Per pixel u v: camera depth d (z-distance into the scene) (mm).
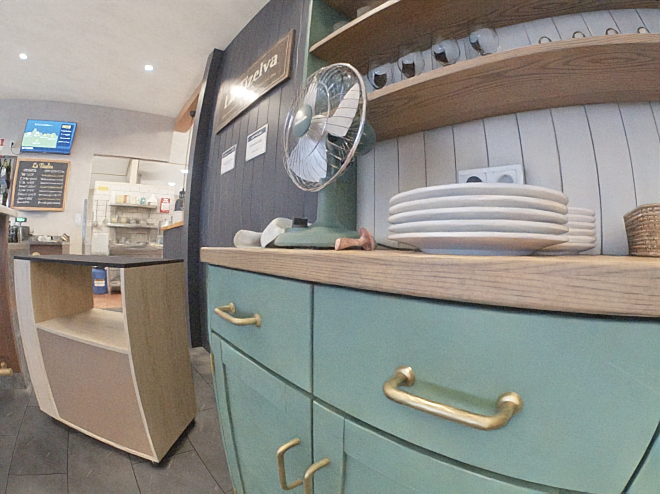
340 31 643
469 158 632
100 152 2779
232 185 1692
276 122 1337
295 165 620
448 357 198
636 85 257
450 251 249
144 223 4386
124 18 1361
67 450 597
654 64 179
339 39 676
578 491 102
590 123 400
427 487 195
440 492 184
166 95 2837
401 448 221
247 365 440
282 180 1275
